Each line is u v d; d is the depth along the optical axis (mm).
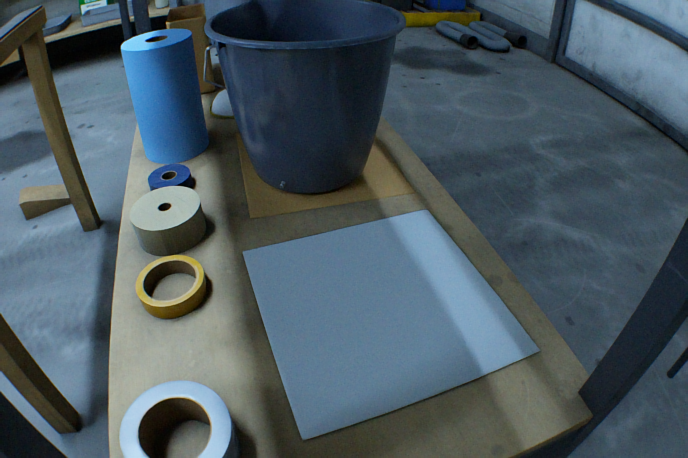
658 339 335
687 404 690
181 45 710
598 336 849
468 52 2255
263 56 551
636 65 1701
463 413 447
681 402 697
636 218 1164
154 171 759
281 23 766
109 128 1564
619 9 1652
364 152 725
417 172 804
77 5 2287
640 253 1047
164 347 507
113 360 487
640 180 1326
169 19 1045
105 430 681
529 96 1815
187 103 775
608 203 1218
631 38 1679
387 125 946
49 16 2249
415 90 1807
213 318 544
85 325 860
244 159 833
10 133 1596
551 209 1189
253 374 484
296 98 591
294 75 565
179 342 514
